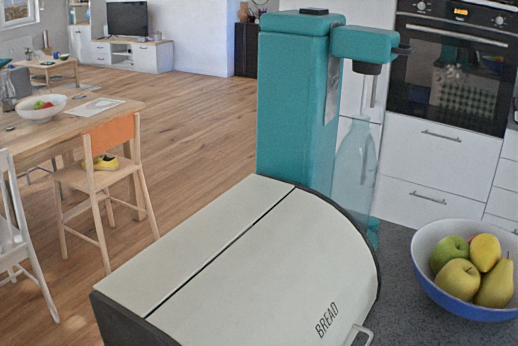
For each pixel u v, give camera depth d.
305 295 0.534
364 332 0.587
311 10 0.663
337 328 0.557
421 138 1.972
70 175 1.945
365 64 0.657
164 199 2.794
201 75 5.909
